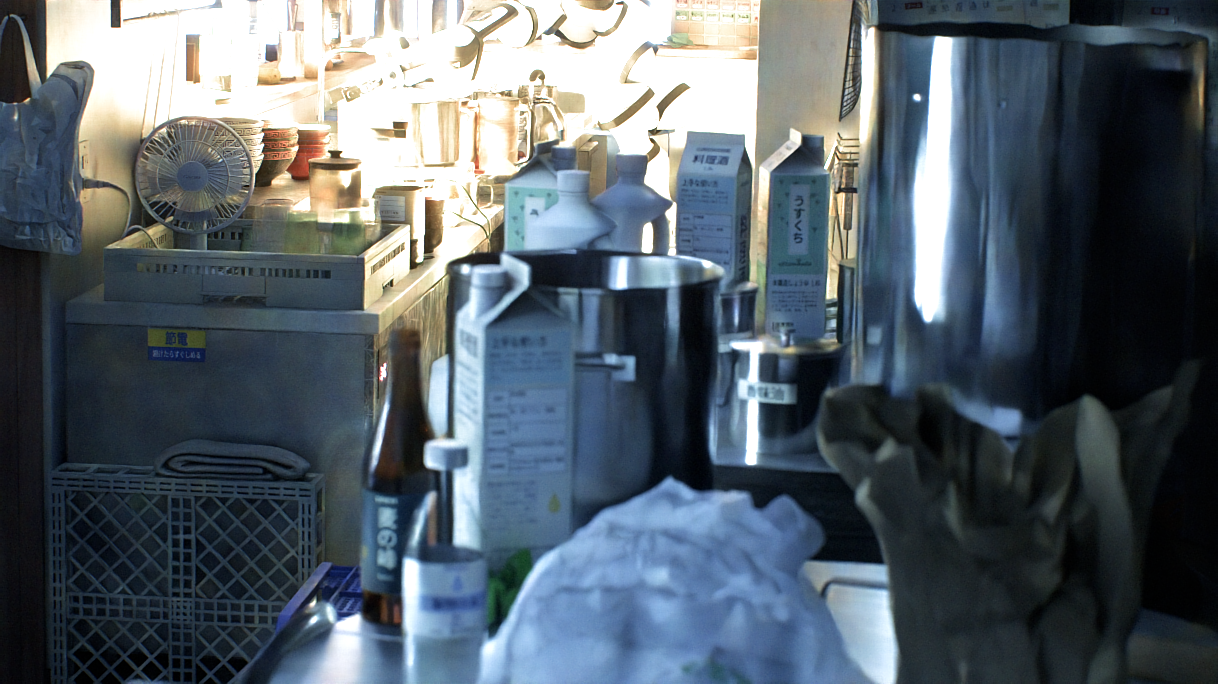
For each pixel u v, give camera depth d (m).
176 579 5.166
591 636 1.931
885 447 1.945
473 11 9.348
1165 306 3.217
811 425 3.075
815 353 3.060
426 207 5.829
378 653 2.251
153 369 5.103
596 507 2.683
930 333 3.211
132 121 5.560
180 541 5.010
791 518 2.104
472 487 2.396
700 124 9.282
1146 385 3.215
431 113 6.610
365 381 5.070
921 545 1.983
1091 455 2.008
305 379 5.079
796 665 1.918
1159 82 3.150
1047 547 1.991
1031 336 3.163
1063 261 3.149
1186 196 3.221
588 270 2.923
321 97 7.097
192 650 5.042
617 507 2.175
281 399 5.090
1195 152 3.231
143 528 5.156
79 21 5.160
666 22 18.410
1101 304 3.166
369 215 6.510
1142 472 2.043
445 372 3.652
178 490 5.000
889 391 3.269
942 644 1.996
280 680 2.170
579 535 2.123
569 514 2.405
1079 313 3.162
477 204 6.566
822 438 1.957
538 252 2.914
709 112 9.273
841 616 2.399
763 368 3.064
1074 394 3.178
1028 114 3.124
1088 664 1.967
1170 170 3.185
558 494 2.398
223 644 5.179
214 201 5.626
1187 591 3.318
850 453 1.957
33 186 4.889
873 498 1.956
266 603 5.014
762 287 3.751
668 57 9.255
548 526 2.400
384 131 6.583
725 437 3.166
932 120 3.176
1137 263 3.178
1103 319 3.170
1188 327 3.273
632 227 3.532
